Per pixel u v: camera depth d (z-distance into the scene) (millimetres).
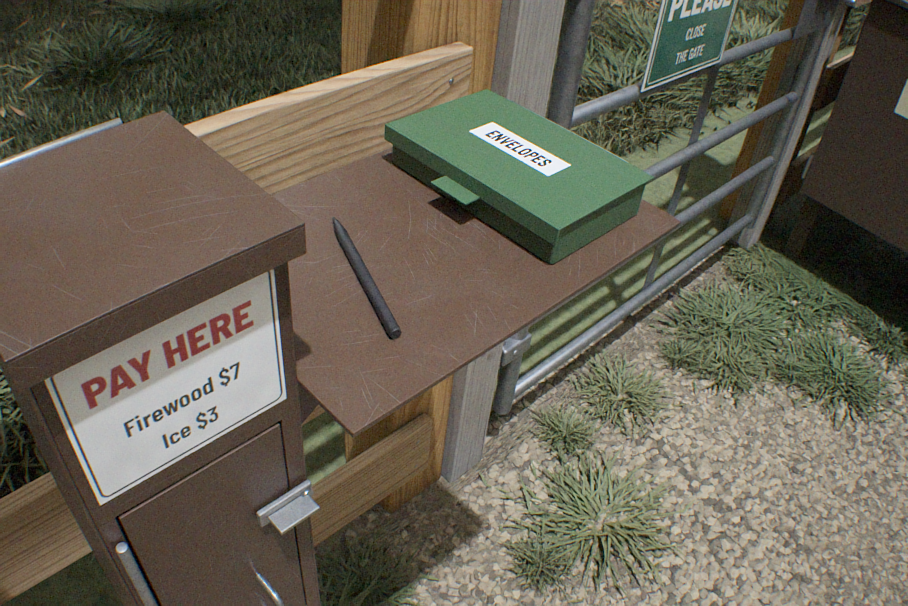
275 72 2814
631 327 1881
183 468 419
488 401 1384
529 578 1334
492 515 1431
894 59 1617
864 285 2105
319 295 513
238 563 518
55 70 2737
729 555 1397
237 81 2734
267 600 582
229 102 2549
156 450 393
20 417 1386
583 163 605
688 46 1191
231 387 411
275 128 686
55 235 343
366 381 457
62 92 2513
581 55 980
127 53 2748
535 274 551
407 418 1246
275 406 451
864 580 1356
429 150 599
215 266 339
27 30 2974
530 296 532
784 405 1716
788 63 1814
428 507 1431
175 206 369
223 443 434
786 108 1830
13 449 1399
